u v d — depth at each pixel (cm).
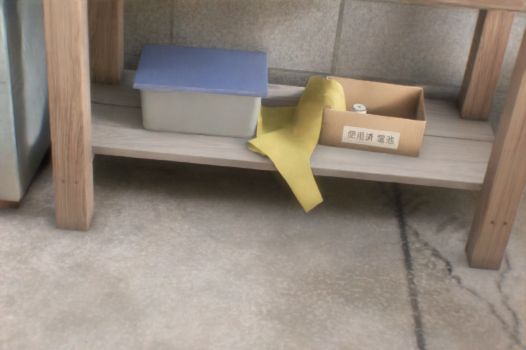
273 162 173.3
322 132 179.2
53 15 149.4
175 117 185.5
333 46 200.1
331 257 175.4
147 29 199.6
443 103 203.0
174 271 167.1
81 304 156.7
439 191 200.7
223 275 167.4
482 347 156.6
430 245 182.1
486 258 174.9
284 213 187.3
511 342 158.4
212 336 152.8
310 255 175.4
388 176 173.7
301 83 205.7
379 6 194.2
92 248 171.0
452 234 186.3
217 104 192.3
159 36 200.5
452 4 147.2
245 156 174.3
